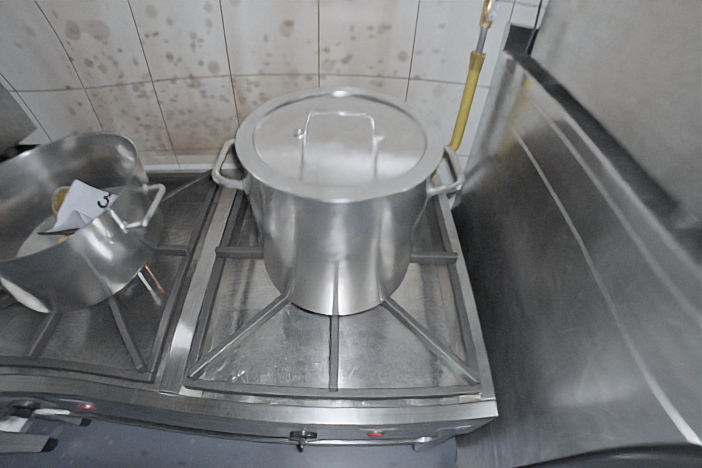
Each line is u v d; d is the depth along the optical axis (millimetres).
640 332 299
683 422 257
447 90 729
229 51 663
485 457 633
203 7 588
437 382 625
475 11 591
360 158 429
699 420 248
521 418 520
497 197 687
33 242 634
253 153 420
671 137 287
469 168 849
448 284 720
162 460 837
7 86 686
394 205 399
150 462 829
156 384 594
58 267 458
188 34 628
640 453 295
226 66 688
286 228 429
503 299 643
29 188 624
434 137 460
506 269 638
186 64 678
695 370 249
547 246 497
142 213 586
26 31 600
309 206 384
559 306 454
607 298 354
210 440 892
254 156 416
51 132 784
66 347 623
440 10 596
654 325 284
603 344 352
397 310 578
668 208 305
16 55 634
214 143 839
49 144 620
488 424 645
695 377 249
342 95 546
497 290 673
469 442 728
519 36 599
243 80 715
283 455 880
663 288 277
